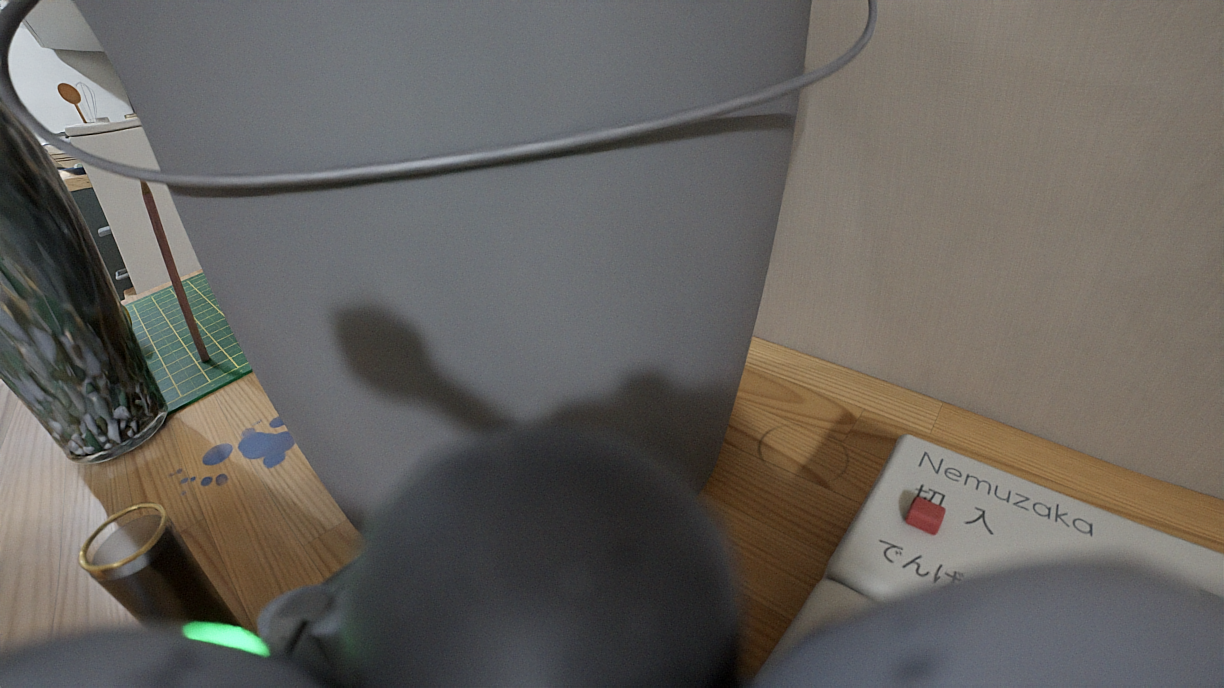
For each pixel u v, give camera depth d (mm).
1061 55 189
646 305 143
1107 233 203
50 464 274
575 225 121
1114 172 192
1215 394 197
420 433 149
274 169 104
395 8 86
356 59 91
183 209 129
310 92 94
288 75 92
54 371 237
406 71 93
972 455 253
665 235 133
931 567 143
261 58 90
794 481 251
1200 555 132
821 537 220
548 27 95
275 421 312
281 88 93
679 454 194
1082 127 194
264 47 88
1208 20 163
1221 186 174
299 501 251
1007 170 226
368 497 179
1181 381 203
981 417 279
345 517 242
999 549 144
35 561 209
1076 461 237
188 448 288
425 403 142
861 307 316
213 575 206
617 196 121
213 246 128
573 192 116
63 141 107
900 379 316
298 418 165
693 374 172
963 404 291
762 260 180
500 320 129
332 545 226
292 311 129
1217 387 195
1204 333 192
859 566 148
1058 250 222
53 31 2465
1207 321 190
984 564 141
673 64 109
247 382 356
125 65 104
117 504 243
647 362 155
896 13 230
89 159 103
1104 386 227
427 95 97
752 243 164
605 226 124
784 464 262
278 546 224
